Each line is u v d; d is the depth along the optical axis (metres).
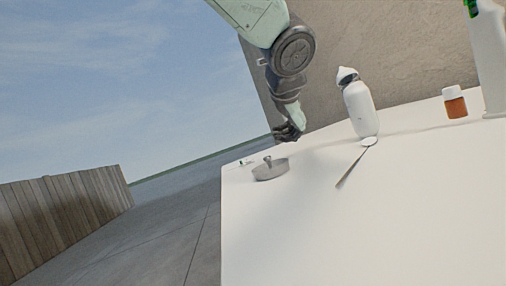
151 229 2.980
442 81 0.668
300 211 0.172
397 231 0.108
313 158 0.362
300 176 0.277
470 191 0.119
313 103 1.578
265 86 2.702
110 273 1.963
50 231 3.635
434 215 0.110
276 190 0.253
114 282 1.750
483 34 0.217
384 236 0.107
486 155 0.154
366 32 0.884
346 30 0.990
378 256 0.096
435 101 0.518
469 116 0.274
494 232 0.087
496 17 0.206
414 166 0.180
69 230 4.011
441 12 0.606
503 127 0.195
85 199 4.674
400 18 0.726
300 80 0.291
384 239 0.105
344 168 0.244
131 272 1.824
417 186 0.145
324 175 0.245
